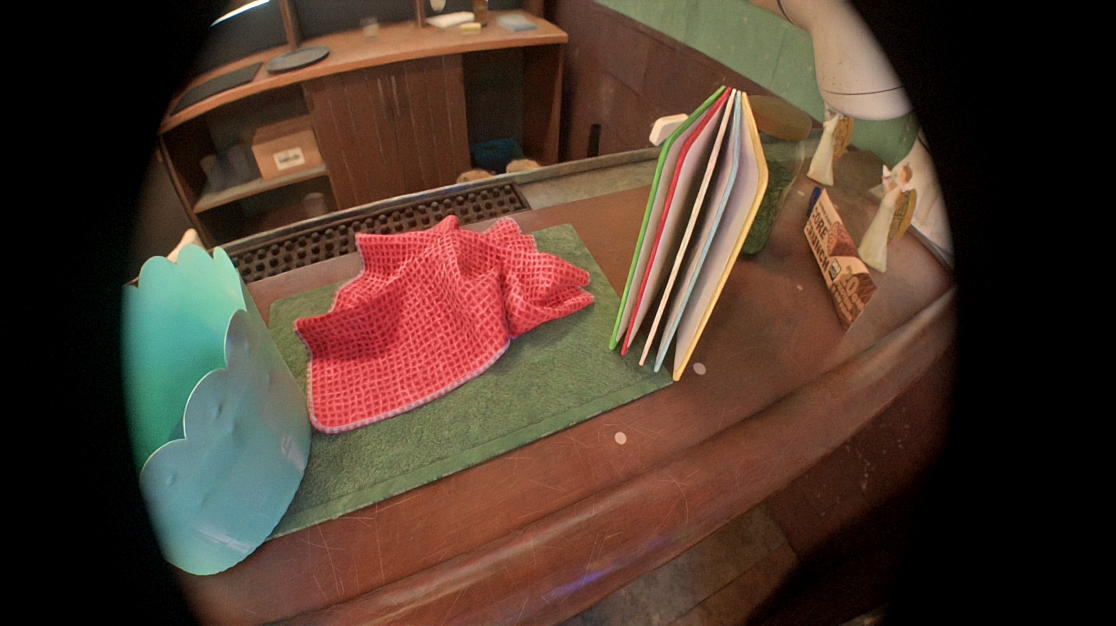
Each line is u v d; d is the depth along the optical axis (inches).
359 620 8.29
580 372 13.71
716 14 41.87
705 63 45.82
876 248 18.09
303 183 87.19
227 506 8.16
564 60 81.40
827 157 23.16
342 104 61.29
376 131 66.55
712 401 13.33
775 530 50.80
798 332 15.49
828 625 23.64
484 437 12.07
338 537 10.18
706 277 12.15
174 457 6.48
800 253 18.91
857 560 35.90
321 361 13.49
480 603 8.65
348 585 9.46
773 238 19.57
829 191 23.41
